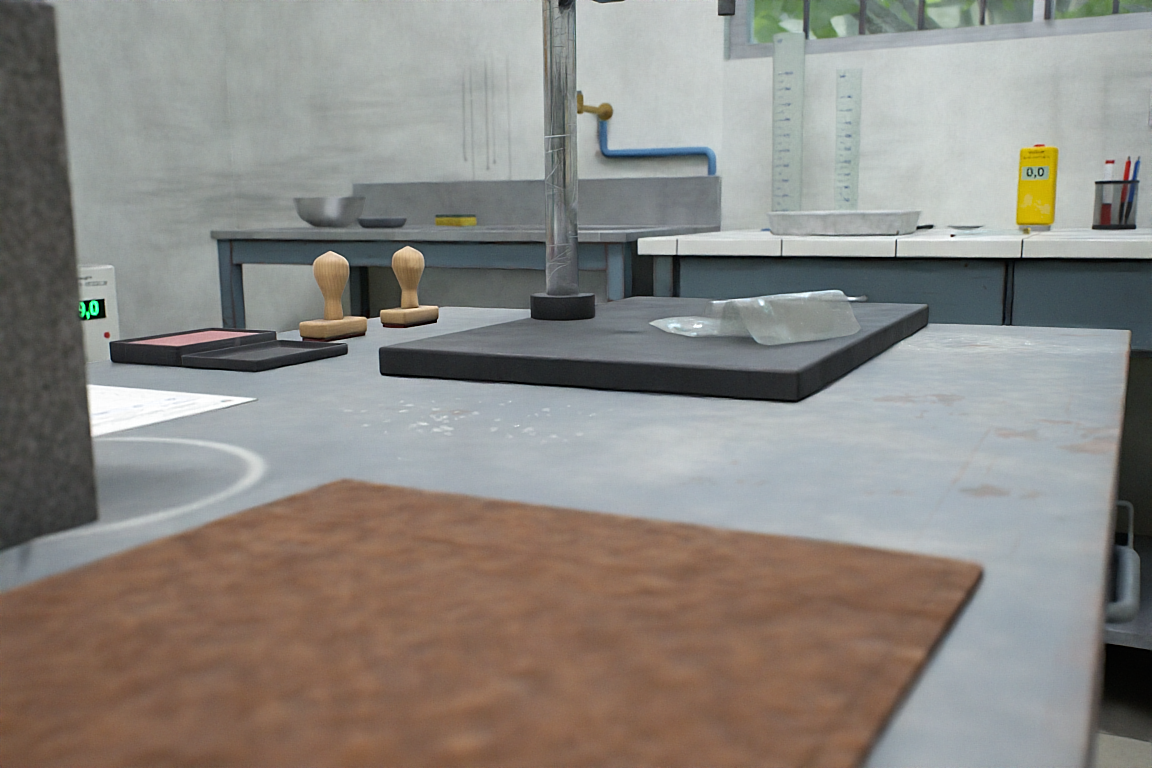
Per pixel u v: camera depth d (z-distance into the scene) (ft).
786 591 1.098
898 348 2.986
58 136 1.337
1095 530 1.339
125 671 0.928
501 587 1.117
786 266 6.799
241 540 1.285
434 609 1.059
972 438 1.856
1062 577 1.175
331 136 10.731
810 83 8.707
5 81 1.273
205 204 11.012
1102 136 7.897
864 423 1.990
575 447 1.818
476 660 0.940
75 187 9.676
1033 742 0.821
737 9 9.033
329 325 3.255
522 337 2.759
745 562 1.187
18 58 1.286
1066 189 8.043
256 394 2.366
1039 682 0.922
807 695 0.867
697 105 9.123
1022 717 0.860
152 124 10.376
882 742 0.822
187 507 1.476
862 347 2.683
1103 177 7.932
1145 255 5.872
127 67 10.090
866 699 0.860
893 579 1.130
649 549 1.234
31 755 0.790
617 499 1.497
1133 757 6.243
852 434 1.897
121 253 10.147
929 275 6.446
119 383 2.533
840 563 1.181
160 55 10.414
